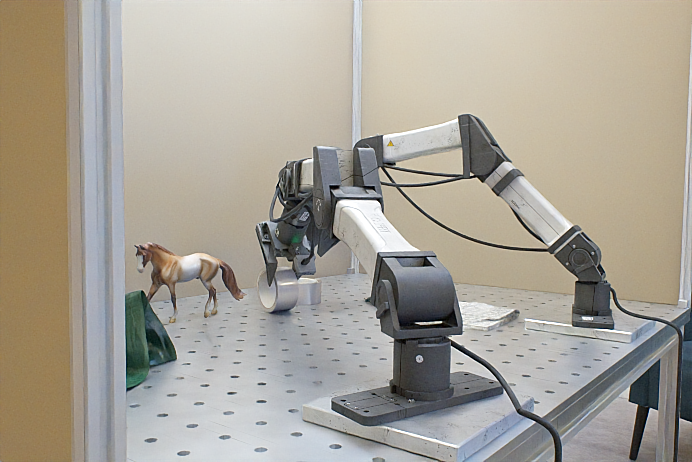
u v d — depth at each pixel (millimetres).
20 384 287
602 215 1552
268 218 1701
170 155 1440
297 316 1274
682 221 1447
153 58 1393
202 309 1340
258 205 1669
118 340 277
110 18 267
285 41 1721
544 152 1632
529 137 1654
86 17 258
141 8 1363
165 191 1434
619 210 1528
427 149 1298
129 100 1350
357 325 1192
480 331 1151
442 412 660
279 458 584
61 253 261
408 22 1859
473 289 1679
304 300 1405
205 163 1522
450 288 691
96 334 268
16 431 292
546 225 1198
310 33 1800
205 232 1532
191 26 1470
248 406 727
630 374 1083
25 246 279
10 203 286
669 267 1467
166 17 1414
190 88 1476
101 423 277
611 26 1521
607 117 1535
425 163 1845
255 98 1642
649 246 1491
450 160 1796
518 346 1037
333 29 1881
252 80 1631
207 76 1514
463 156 1238
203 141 1514
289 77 1740
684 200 1424
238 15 1583
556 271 1627
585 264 1150
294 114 1763
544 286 1647
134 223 1374
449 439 586
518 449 654
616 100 1521
